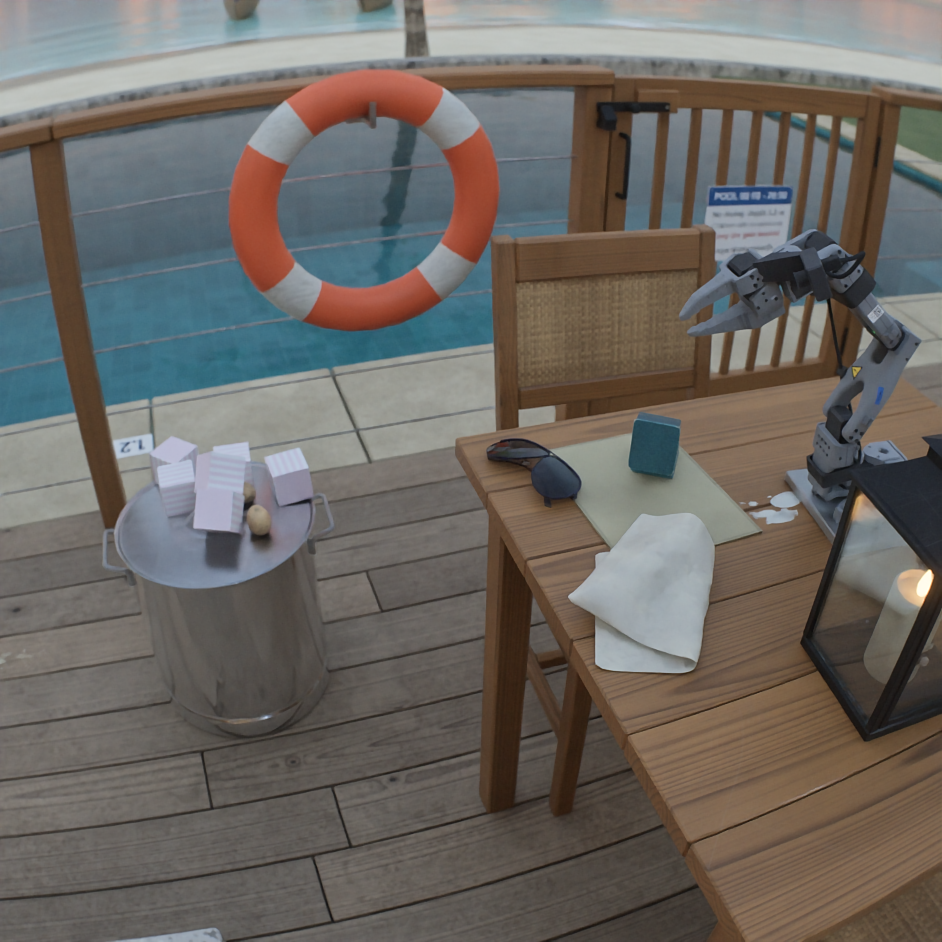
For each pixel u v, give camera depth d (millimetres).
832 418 927
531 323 1465
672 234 1466
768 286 788
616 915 1309
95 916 1242
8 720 1589
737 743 724
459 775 1565
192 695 1554
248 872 1361
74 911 1243
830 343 2674
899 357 860
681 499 1021
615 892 1348
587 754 1608
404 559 2082
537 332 1475
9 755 1514
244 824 1447
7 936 1170
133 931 1230
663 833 1449
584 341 1506
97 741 1575
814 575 911
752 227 2340
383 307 1951
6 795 1430
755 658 810
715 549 949
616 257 1453
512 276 1418
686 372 1584
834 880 595
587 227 2151
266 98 1707
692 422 1171
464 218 1909
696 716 752
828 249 776
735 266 799
